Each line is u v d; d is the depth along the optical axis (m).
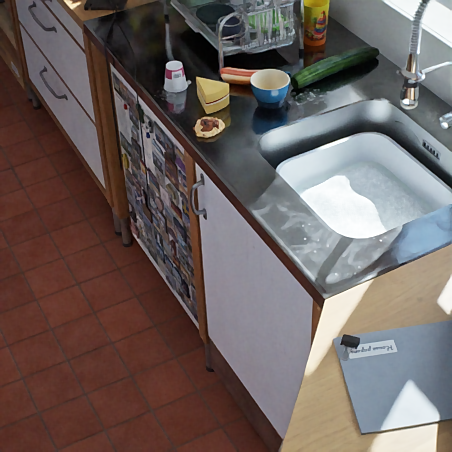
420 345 1.613
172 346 2.831
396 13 2.272
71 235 3.258
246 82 2.300
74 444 2.547
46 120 3.846
